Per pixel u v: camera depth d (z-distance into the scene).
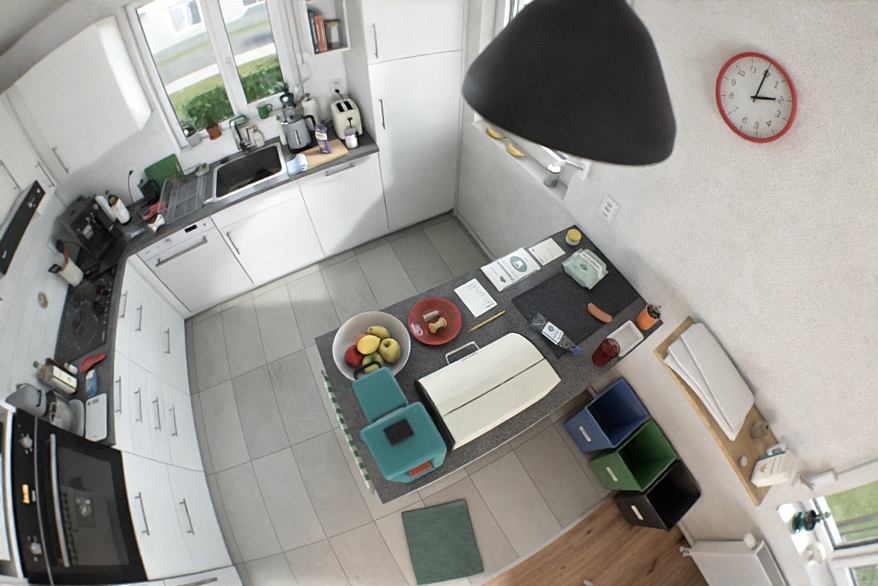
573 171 1.515
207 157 1.910
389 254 2.602
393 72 1.651
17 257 0.840
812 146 0.450
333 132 2.093
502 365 0.955
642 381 1.446
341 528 1.434
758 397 0.805
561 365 1.126
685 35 0.661
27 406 0.547
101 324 1.151
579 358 1.140
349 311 2.289
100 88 0.952
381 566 1.311
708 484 1.086
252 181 2.087
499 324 1.231
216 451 1.627
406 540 1.411
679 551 1.198
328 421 1.819
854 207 0.375
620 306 1.267
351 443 1.060
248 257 2.077
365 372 1.086
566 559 1.301
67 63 0.726
